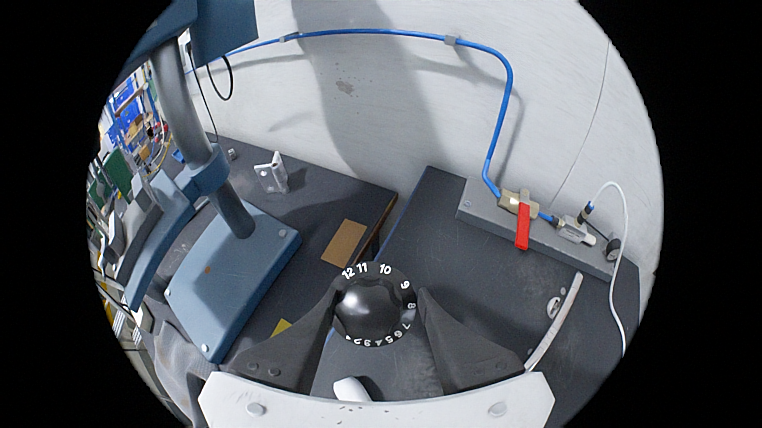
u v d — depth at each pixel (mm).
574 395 95
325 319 108
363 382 178
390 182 467
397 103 327
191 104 184
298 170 521
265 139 571
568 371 132
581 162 218
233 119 577
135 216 145
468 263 258
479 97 256
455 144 332
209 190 253
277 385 54
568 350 155
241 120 560
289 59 339
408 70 277
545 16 110
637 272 172
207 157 239
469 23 183
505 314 212
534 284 229
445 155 356
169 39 91
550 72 168
